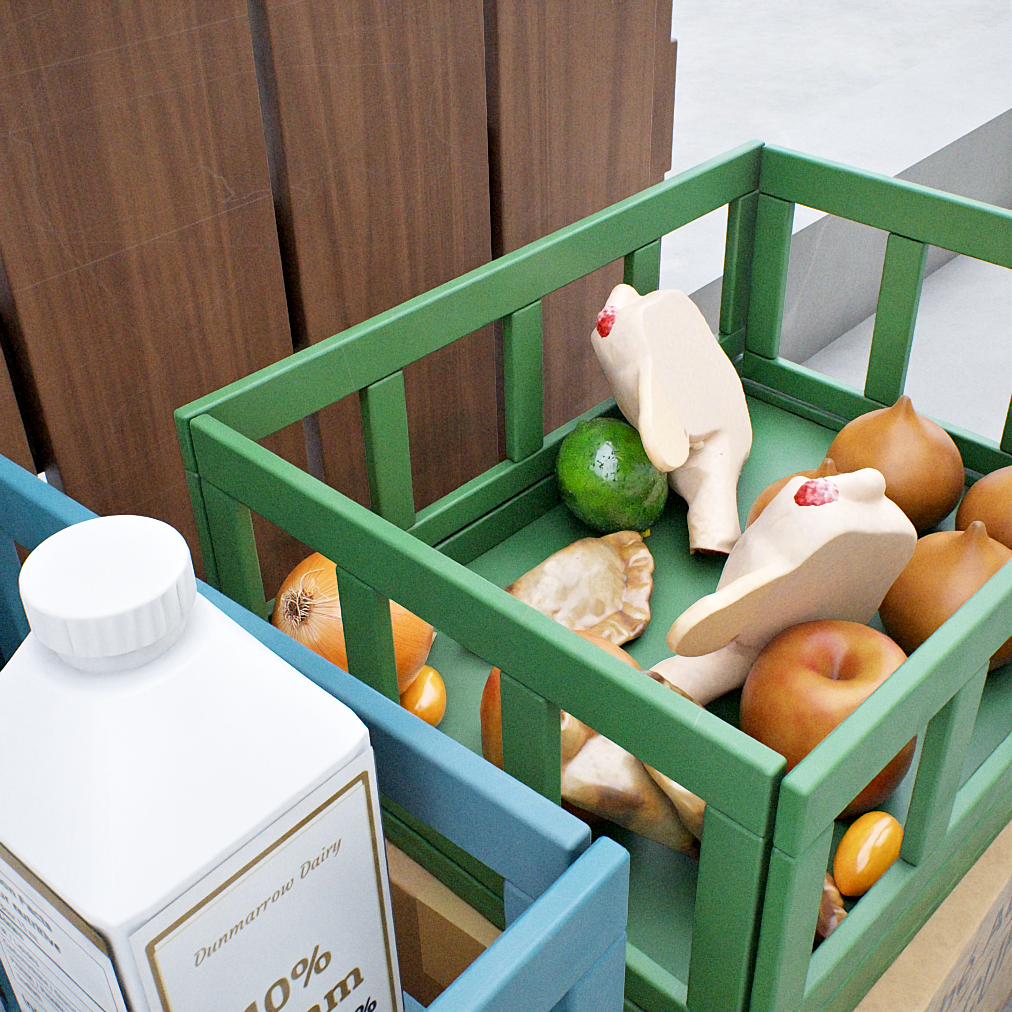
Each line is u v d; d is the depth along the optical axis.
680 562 0.703
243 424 0.550
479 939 0.526
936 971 0.509
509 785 0.311
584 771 0.494
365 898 0.319
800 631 0.555
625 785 0.493
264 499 0.507
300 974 0.309
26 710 0.268
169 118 0.579
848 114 1.423
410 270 0.729
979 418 1.201
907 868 0.482
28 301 0.562
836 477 0.533
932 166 1.338
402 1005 0.354
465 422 0.818
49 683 0.263
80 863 0.259
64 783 0.262
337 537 0.480
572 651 0.408
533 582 0.653
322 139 0.647
